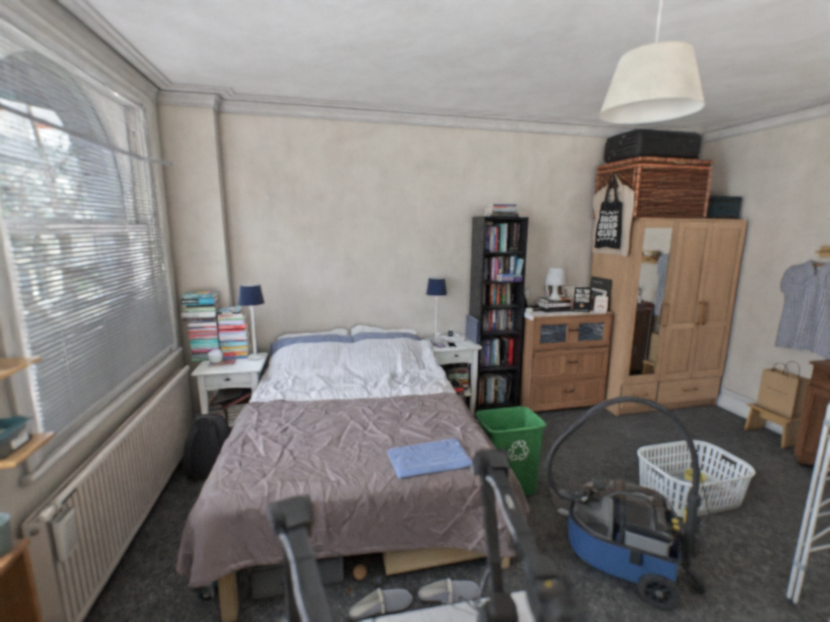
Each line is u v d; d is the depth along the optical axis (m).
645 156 3.430
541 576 0.770
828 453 1.727
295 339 3.352
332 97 3.051
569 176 3.852
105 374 2.055
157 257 2.736
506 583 1.996
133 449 2.165
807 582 2.013
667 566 1.829
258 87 2.842
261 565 1.881
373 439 2.164
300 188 3.339
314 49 2.226
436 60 2.362
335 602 1.889
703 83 2.706
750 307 3.698
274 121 3.203
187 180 3.031
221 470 1.874
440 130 3.503
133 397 2.400
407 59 2.351
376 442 2.124
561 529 2.356
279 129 3.221
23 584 1.135
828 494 2.684
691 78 1.511
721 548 2.224
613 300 3.769
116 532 1.966
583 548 2.025
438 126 3.493
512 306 3.660
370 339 3.383
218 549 1.662
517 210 3.479
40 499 1.605
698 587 1.981
